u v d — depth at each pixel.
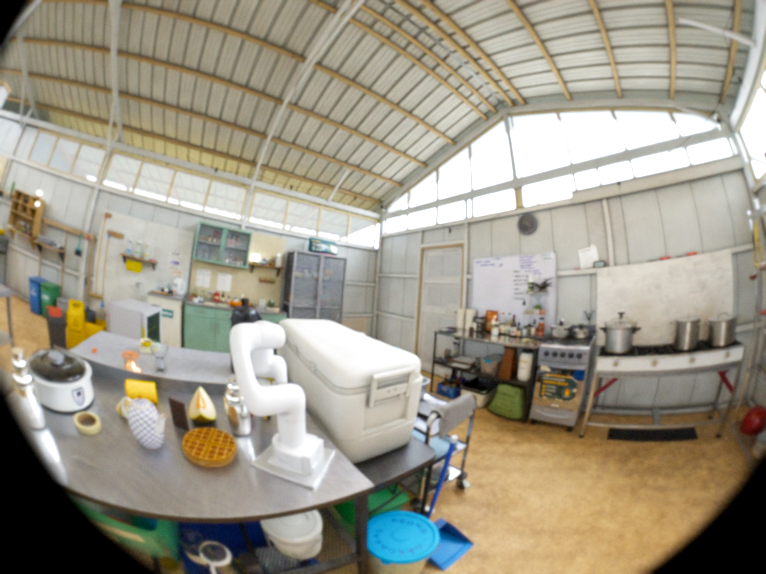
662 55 1.074
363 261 4.867
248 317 1.029
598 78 1.962
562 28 1.548
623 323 1.407
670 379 1.029
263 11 1.694
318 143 3.654
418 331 3.778
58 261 1.038
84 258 1.414
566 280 2.300
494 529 0.495
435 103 3.302
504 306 2.758
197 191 3.795
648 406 1.088
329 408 0.696
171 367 0.711
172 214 2.655
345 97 2.998
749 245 0.626
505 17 1.726
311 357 0.892
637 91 1.741
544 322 2.315
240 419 0.498
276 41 2.065
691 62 0.863
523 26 1.778
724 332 0.569
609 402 1.451
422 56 2.620
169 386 0.536
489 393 2.253
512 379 2.019
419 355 3.659
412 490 0.824
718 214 1.004
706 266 1.039
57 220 1.084
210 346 2.313
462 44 2.356
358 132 3.583
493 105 3.409
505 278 2.848
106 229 1.789
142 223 2.252
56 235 1.052
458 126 3.766
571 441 1.179
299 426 0.470
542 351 1.836
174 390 0.545
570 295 2.219
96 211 1.696
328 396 0.710
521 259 2.742
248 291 3.267
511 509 0.631
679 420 0.667
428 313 3.776
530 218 2.798
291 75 2.548
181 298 2.230
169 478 0.157
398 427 0.784
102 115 1.649
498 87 2.944
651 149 1.662
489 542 0.401
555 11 1.393
